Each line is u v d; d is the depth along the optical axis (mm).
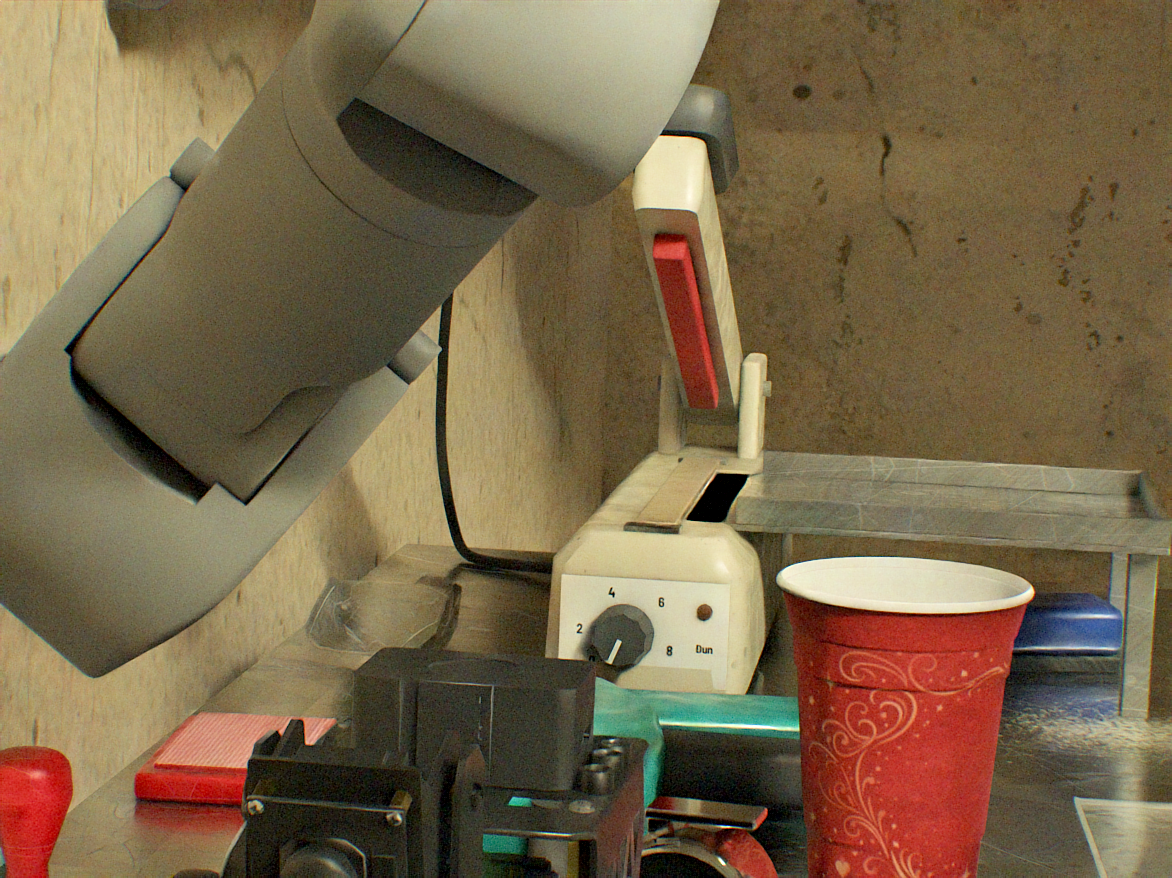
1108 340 2512
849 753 844
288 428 678
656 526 1153
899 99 2512
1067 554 2541
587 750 640
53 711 1016
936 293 2529
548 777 618
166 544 700
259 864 527
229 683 1267
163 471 703
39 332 687
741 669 1145
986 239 2516
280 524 693
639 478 1309
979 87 2501
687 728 1007
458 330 1803
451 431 1797
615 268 2568
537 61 570
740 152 2538
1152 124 2483
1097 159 2494
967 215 2516
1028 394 2528
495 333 1948
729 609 1139
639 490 1271
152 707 1144
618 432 2586
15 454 701
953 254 2522
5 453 701
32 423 696
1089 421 2523
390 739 623
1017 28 2490
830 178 2530
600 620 1134
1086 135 2492
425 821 529
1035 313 2518
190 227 656
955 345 2532
